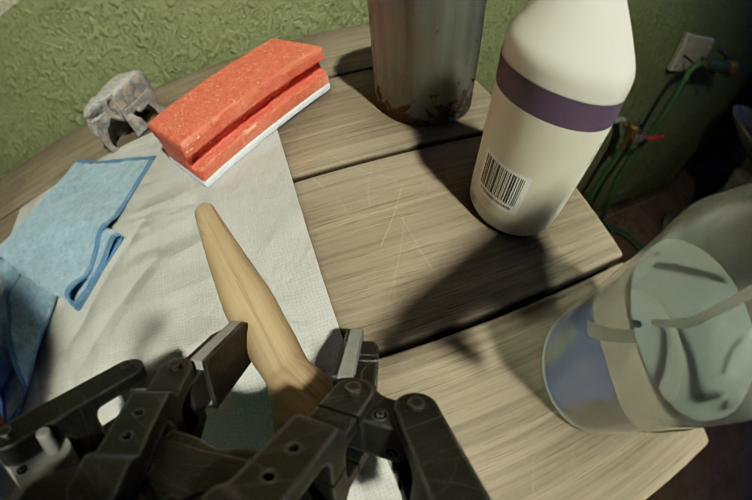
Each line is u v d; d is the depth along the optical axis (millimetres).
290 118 262
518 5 388
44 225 203
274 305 148
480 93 260
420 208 198
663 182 1184
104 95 238
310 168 226
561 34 84
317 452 58
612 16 73
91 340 167
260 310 141
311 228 199
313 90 261
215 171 223
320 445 60
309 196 213
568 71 89
